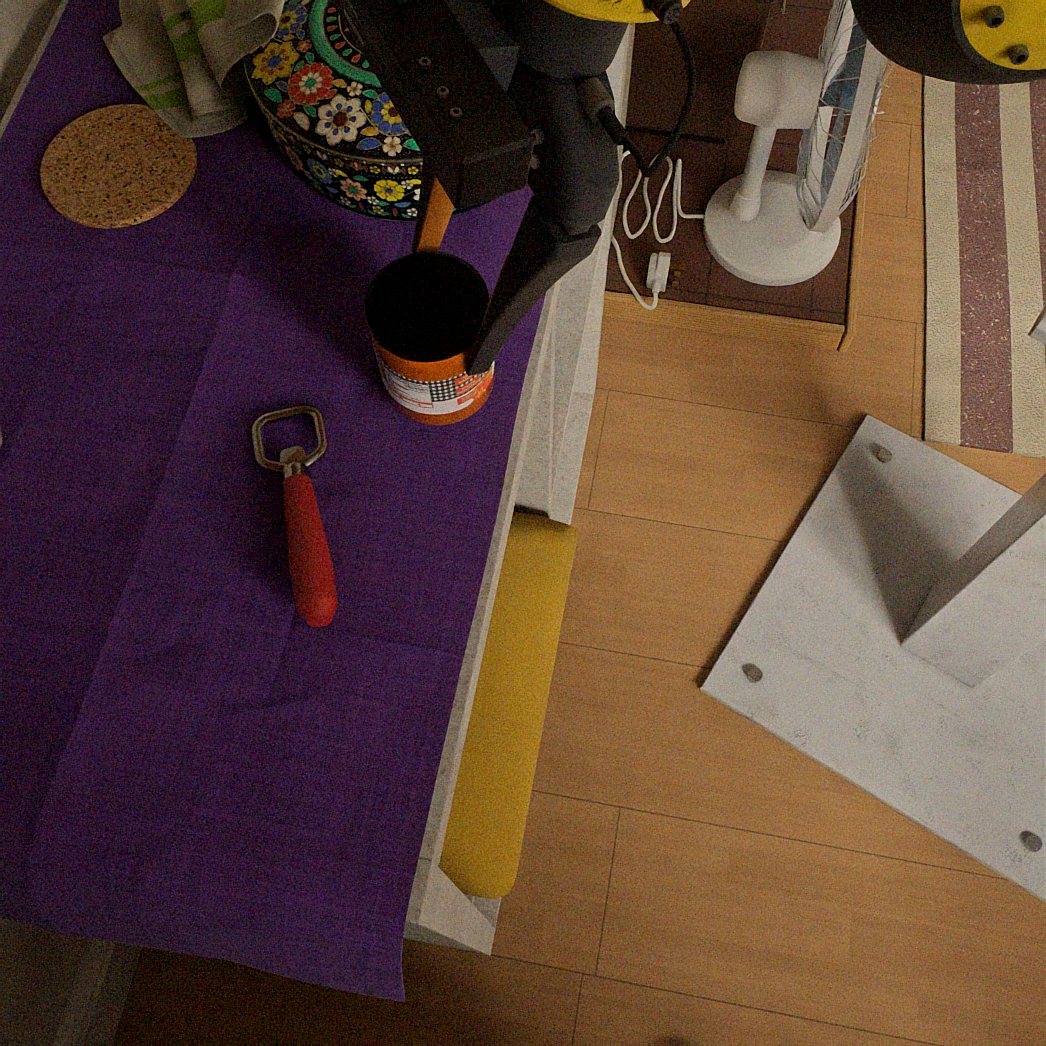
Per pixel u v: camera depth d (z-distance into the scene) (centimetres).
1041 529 96.9
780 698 130.6
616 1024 117.3
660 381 150.4
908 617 134.5
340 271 64.6
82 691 54.2
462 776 81.9
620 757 129.2
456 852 80.4
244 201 66.9
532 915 122.0
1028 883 121.5
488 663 85.6
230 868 50.3
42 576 56.9
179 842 50.8
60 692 54.2
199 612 55.9
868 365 151.0
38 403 61.1
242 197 67.0
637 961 119.9
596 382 150.5
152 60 71.4
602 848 124.9
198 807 51.6
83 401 61.2
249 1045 117.0
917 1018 117.2
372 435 60.0
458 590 56.2
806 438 146.4
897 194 163.2
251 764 52.6
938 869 123.4
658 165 39.5
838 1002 117.9
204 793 51.9
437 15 38.4
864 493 141.6
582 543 140.6
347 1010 118.3
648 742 129.9
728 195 154.3
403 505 58.3
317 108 60.8
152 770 52.5
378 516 58.0
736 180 156.2
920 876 123.1
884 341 152.6
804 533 139.4
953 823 124.3
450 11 38.5
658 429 147.3
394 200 63.6
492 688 85.1
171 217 66.5
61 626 55.7
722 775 128.1
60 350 62.6
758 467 144.7
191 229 66.1
